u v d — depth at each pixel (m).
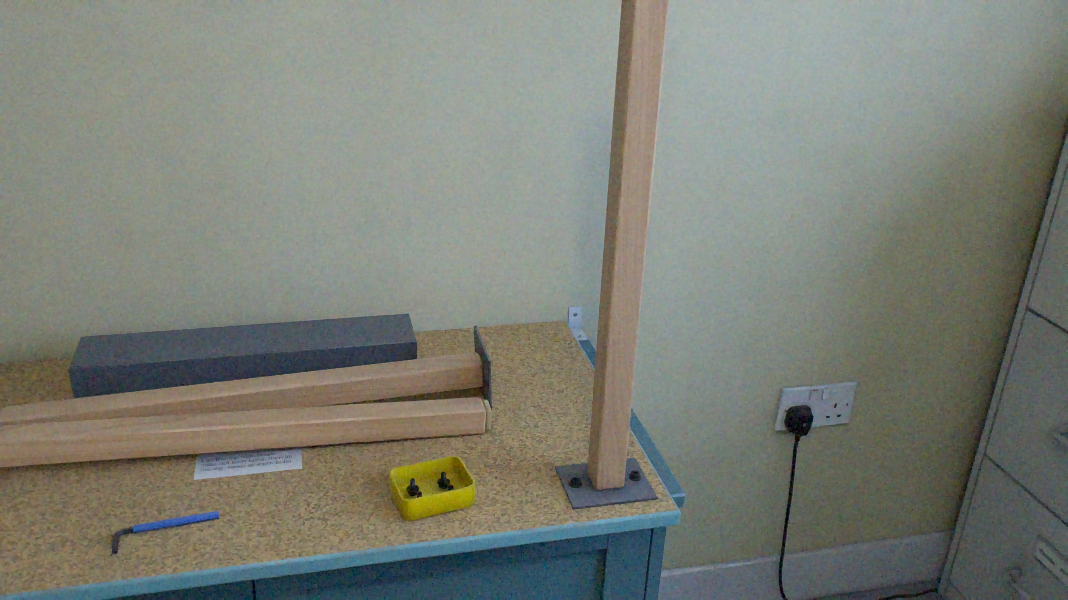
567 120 1.354
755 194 1.478
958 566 1.846
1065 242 1.529
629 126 0.899
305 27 1.217
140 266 1.299
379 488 1.078
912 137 1.500
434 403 1.175
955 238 1.605
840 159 1.487
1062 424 1.562
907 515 1.867
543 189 1.390
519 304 1.463
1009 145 1.550
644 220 0.945
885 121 1.476
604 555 1.162
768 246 1.524
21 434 1.052
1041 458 1.613
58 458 1.063
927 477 1.835
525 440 1.176
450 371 1.223
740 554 1.805
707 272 1.518
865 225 1.551
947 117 1.500
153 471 1.091
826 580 1.870
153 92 1.208
